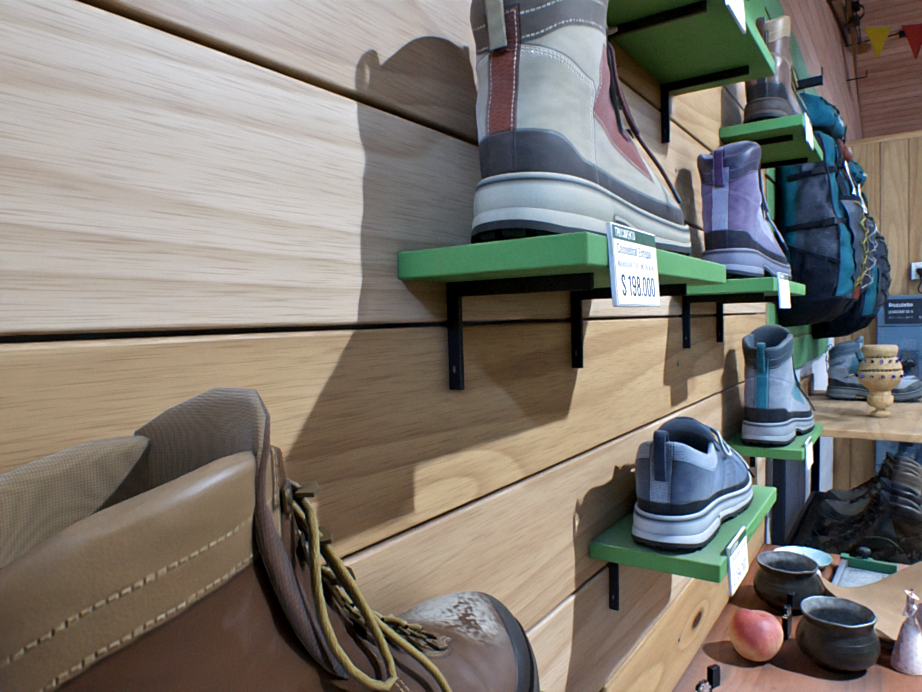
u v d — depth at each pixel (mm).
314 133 350
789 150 1186
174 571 169
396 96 405
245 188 314
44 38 237
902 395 1884
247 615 194
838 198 1520
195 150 291
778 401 1082
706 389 1040
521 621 546
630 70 744
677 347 905
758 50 727
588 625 663
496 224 381
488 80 393
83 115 250
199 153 293
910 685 904
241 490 187
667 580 883
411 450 422
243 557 193
